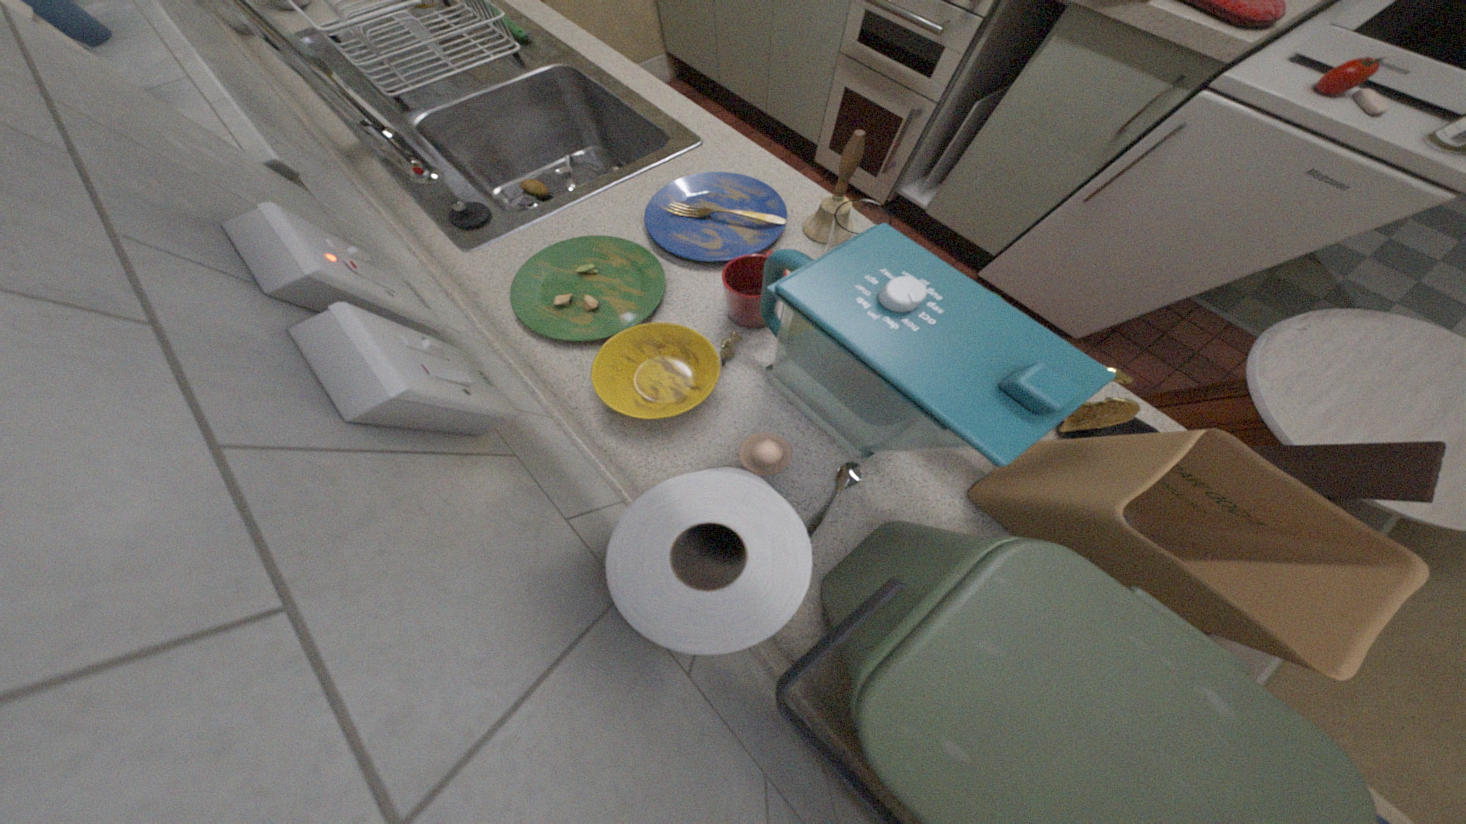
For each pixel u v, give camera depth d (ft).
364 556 0.395
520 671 0.431
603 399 1.237
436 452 0.630
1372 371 2.642
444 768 0.308
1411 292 4.907
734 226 1.730
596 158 2.737
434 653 0.373
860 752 0.998
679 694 0.627
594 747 0.429
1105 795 0.534
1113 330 4.760
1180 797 0.533
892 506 1.292
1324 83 2.247
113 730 0.208
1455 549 3.075
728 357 1.495
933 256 0.707
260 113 1.423
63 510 0.257
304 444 0.445
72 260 0.401
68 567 0.240
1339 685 2.795
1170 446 0.855
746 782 0.584
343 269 0.682
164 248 0.515
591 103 2.415
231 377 0.439
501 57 2.179
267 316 0.569
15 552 0.229
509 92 2.224
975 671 0.590
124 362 0.361
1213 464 0.896
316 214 1.055
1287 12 2.341
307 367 0.550
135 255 0.469
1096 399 1.424
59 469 0.271
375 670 0.324
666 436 1.393
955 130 4.400
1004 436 0.579
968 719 0.568
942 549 0.834
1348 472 0.930
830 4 3.856
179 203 0.618
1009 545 0.665
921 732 0.563
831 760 0.664
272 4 2.531
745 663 0.929
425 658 0.363
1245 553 0.959
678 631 0.538
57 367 0.317
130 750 0.207
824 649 0.712
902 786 0.541
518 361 1.422
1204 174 2.771
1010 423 0.586
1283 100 2.303
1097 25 2.662
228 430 0.388
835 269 0.699
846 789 0.822
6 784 0.177
